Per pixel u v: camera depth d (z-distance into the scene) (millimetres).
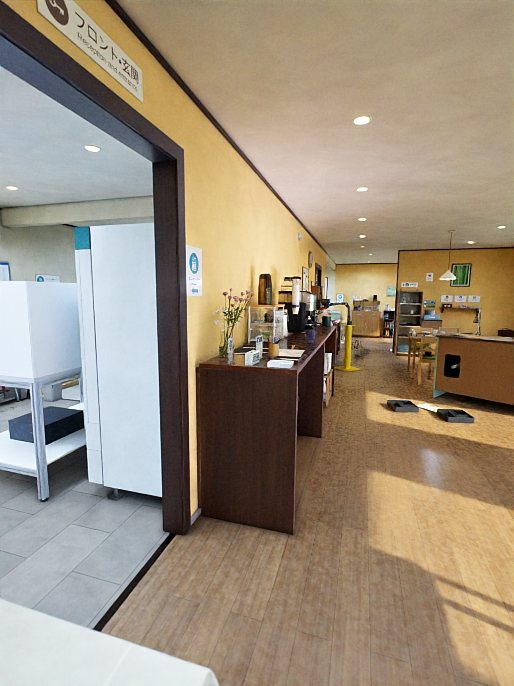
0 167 3068
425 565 1858
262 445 2072
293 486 2047
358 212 4625
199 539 2041
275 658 1377
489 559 1904
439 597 1662
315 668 1341
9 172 3194
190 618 1544
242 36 1488
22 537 2046
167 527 2097
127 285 2161
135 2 1318
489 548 1988
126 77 1412
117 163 2952
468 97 1930
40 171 3161
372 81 1793
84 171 3152
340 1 1306
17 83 1835
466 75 1738
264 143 2538
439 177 3235
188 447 2064
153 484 2292
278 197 3863
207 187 2181
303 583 1736
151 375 2192
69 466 2889
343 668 1342
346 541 2035
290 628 1501
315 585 1725
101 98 1273
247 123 2244
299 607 1602
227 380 2084
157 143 1622
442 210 4480
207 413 2151
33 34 1009
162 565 1844
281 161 2878
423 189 3604
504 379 4272
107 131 1483
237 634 1473
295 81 1798
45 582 1729
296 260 5154
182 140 1864
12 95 1947
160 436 2036
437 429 3755
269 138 2456
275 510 2100
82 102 1259
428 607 1608
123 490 2543
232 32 1465
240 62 1654
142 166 3017
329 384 4879
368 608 1600
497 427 3826
